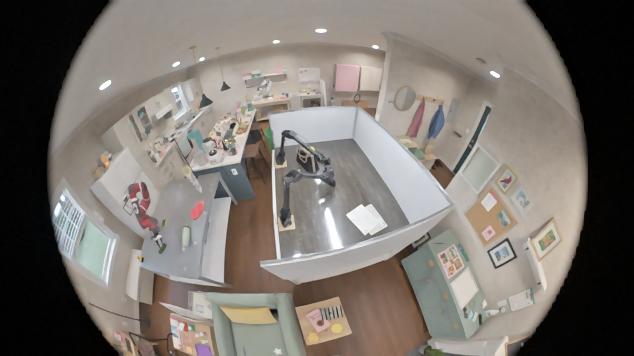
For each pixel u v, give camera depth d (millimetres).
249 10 622
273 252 1903
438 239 1190
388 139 1551
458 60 1373
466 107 2274
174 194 1580
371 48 4193
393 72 1730
